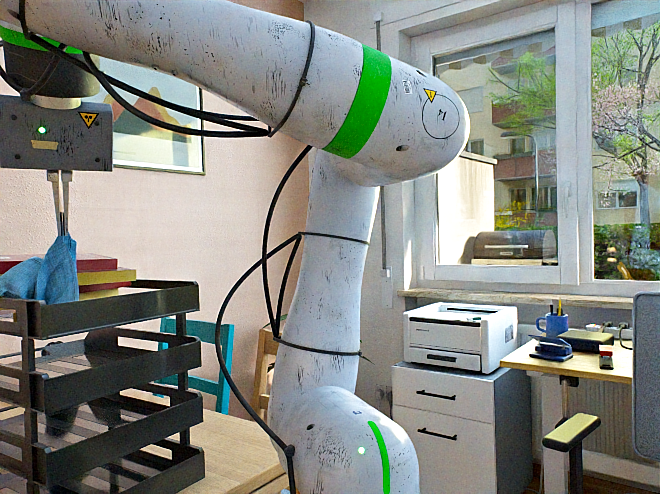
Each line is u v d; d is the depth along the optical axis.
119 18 0.473
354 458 0.549
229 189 2.518
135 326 2.111
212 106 2.439
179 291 0.849
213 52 0.506
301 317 0.747
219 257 2.465
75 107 0.657
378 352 2.775
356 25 2.776
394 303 2.705
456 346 2.035
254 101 0.538
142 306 0.791
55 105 0.638
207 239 2.408
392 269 2.704
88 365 0.908
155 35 0.489
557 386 1.886
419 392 2.039
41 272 0.738
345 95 0.536
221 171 2.479
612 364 1.613
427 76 0.588
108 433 0.744
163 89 2.212
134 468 0.930
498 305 2.516
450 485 2.018
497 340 2.036
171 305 0.835
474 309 2.296
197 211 2.364
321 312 0.739
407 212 2.696
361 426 0.573
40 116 0.646
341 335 0.740
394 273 2.698
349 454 0.552
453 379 1.992
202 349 2.381
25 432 0.698
